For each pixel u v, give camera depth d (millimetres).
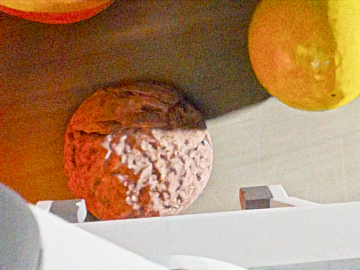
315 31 281
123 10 322
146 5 326
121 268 55
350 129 350
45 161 296
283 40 285
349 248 140
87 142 285
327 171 341
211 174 320
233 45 337
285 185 332
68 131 292
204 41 332
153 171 289
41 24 308
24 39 304
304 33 281
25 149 295
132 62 318
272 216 159
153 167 289
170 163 292
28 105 299
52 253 51
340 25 282
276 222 155
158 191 290
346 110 351
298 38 282
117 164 283
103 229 153
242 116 331
